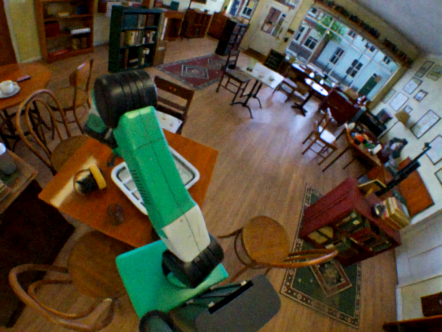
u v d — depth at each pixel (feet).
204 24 18.283
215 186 6.495
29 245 2.350
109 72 8.692
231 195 6.492
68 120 5.834
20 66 3.378
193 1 15.103
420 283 5.146
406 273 6.265
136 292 1.320
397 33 12.887
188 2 14.797
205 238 1.288
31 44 6.463
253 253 3.794
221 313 0.931
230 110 10.176
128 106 0.926
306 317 4.410
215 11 19.313
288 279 5.097
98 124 1.434
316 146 11.414
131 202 2.643
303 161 9.624
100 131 1.576
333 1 14.004
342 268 5.990
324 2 14.499
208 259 1.275
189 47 15.411
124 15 6.518
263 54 21.611
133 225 2.440
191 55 14.074
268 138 9.734
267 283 1.145
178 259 1.188
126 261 1.456
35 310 1.011
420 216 7.119
